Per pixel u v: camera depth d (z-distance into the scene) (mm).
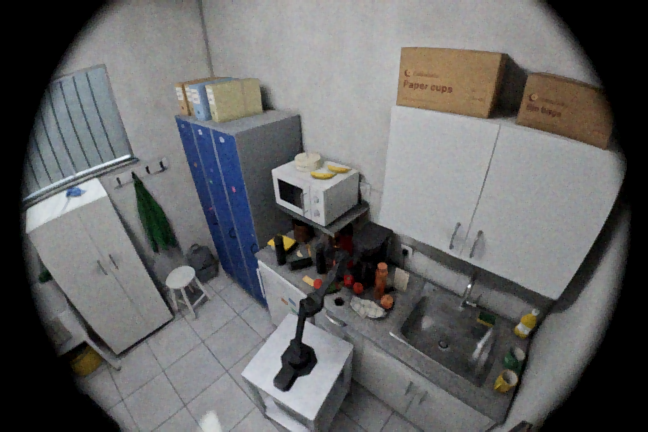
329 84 1620
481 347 1508
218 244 2736
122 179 2138
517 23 889
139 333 2253
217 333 2430
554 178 811
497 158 914
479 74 851
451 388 1182
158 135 2263
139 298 2157
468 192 1043
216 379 2066
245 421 1804
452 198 1101
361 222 1957
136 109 2048
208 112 1835
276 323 2413
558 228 862
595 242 992
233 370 2135
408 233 1338
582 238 815
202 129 1829
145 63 1966
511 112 1010
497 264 1084
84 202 1636
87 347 1960
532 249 957
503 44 959
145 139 2190
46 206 1614
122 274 1981
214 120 1818
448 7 1025
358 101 1540
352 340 1667
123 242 1914
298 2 1489
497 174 938
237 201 1949
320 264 1782
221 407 1882
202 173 2181
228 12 1916
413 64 969
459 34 1050
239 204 1949
